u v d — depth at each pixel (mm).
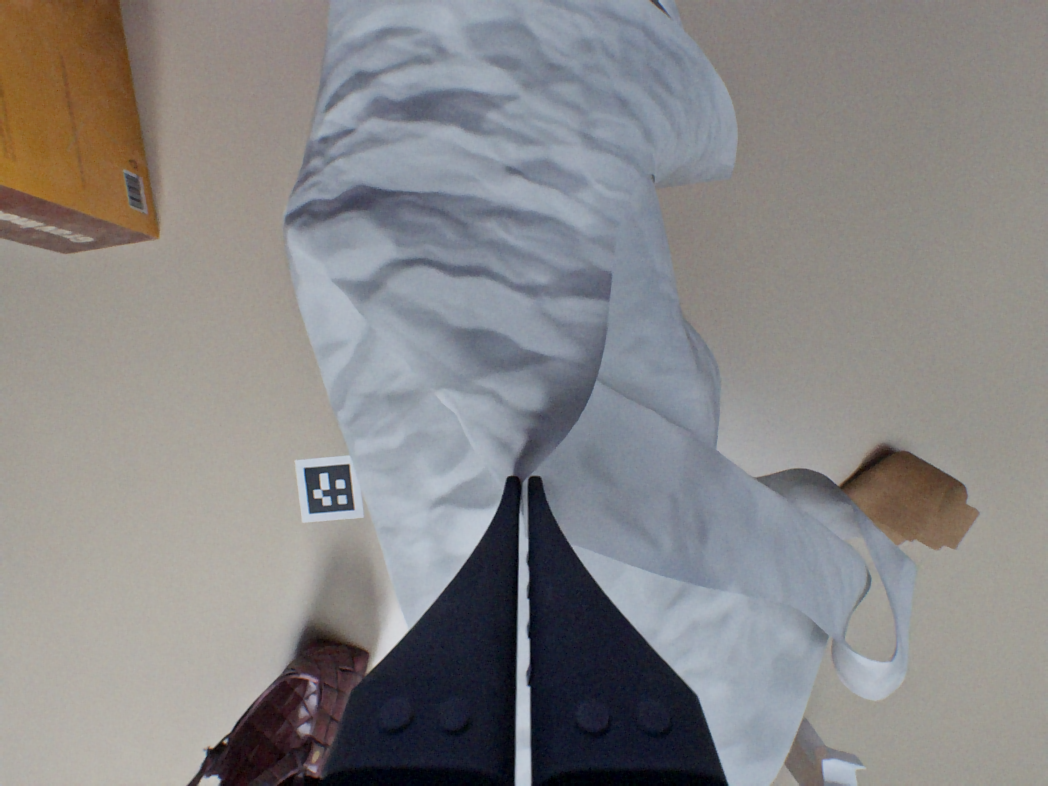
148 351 484
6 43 354
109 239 460
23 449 495
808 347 456
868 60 440
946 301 448
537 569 94
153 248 478
